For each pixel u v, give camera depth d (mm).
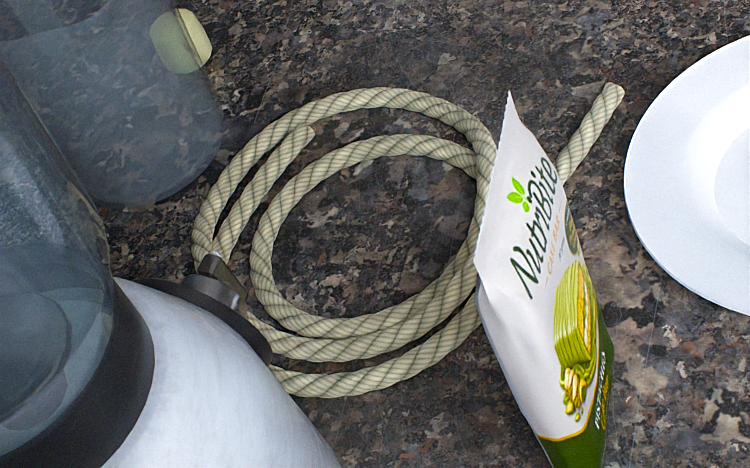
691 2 749
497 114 741
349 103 772
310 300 697
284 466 530
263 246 717
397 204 721
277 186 759
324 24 838
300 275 711
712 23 733
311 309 693
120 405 475
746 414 578
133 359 482
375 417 638
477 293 452
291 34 842
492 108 745
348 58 810
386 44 807
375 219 719
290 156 761
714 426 580
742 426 575
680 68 719
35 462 457
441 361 647
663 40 737
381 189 732
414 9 820
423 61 787
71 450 463
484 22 792
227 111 814
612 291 641
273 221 728
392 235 708
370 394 647
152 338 508
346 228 722
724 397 587
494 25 788
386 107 770
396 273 691
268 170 754
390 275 691
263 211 750
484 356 641
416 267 689
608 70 735
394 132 757
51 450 458
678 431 583
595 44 751
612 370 613
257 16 865
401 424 631
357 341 655
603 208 675
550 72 748
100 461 475
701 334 611
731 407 583
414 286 681
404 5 825
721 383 592
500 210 458
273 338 673
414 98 753
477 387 631
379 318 660
